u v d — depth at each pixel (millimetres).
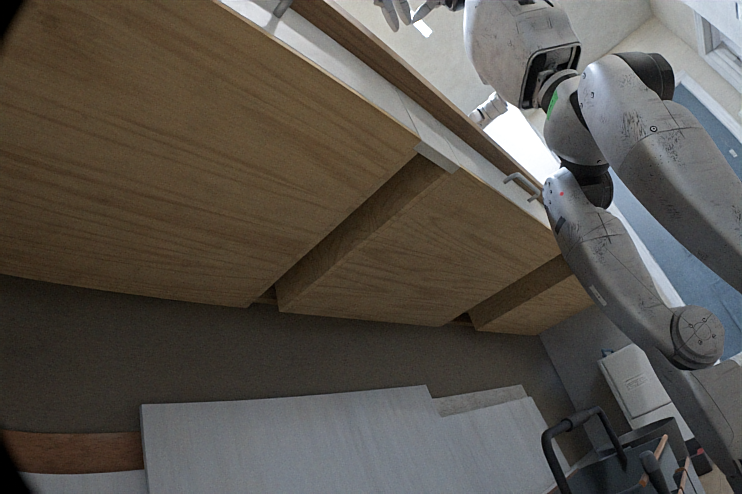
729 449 446
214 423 601
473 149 740
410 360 1176
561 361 2005
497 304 1358
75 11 260
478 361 1484
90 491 424
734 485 448
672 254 2528
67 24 264
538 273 1288
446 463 916
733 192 368
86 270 500
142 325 657
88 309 600
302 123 429
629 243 601
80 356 552
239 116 395
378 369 1050
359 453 763
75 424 495
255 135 421
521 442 1247
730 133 2417
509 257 934
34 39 260
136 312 662
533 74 725
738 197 364
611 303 577
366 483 725
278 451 647
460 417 1105
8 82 275
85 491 419
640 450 877
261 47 344
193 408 593
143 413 532
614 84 450
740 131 2364
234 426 622
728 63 2392
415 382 1134
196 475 527
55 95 305
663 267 2548
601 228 612
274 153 451
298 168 482
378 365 1059
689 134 403
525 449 1236
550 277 1259
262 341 831
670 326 539
